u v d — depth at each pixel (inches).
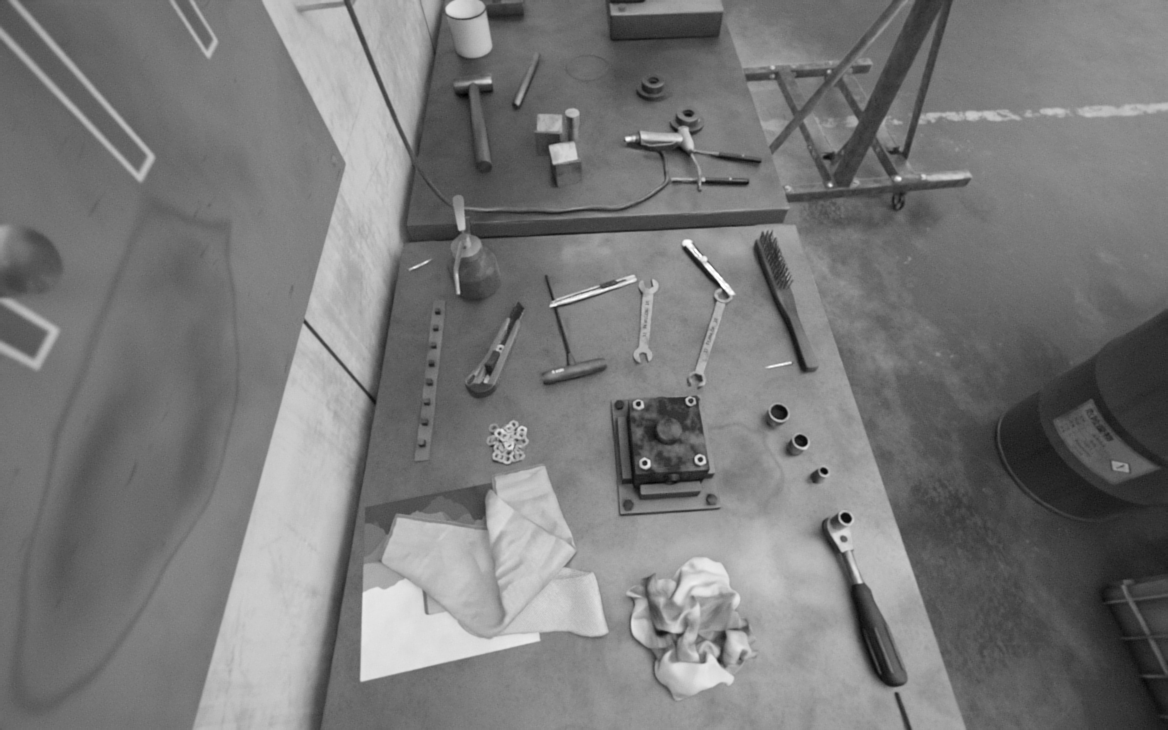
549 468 28.77
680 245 36.98
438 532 26.82
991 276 78.08
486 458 29.05
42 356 12.18
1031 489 60.77
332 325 27.68
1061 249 80.80
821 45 108.93
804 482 28.41
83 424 13.08
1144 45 109.20
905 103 99.13
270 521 21.48
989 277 77.99
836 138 93.95
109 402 13.82
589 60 48.38
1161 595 49.59
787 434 29.81
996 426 65.69
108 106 14.28
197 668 16.29
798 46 108.72
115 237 14.28
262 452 20.09
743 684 23.71
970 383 69.00
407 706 23.26
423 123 46.48
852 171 77.59
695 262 36.20
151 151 15.65
